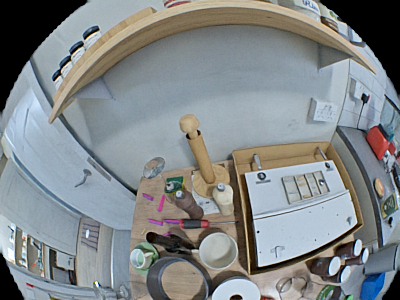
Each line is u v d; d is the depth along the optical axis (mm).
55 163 332
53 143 242
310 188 353
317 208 311
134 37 80
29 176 488
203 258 354
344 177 320
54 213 1088
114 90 278
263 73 263
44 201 877
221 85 316
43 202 848
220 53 224
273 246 306
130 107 350
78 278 1040
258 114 397
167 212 523
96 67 107
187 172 602
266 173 444
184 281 366
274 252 297
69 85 84
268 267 325
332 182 339
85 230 1546
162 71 264
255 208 394
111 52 88
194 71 275
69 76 83
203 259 348
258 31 137
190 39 183
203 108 387
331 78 170
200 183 534
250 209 445
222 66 261
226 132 474
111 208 790
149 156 566
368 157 202
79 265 1193
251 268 340
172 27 101
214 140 507
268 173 442
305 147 442
